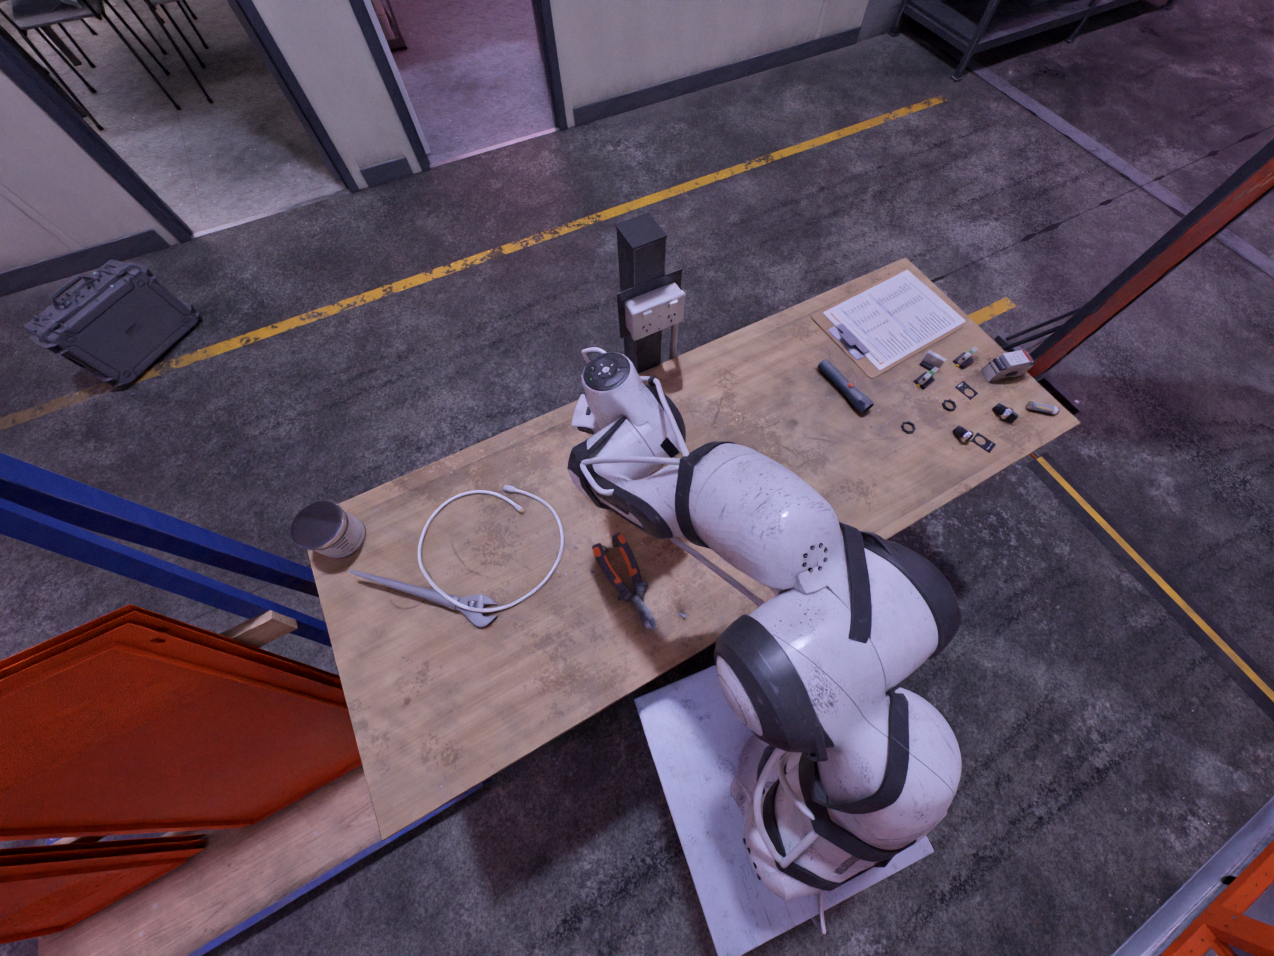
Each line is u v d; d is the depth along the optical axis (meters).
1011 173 2.897
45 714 0.757
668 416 0.575
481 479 0.992
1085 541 1.912
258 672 0.938
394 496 0.972
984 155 2.966
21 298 2.325
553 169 2.822
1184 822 1.521
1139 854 1.483
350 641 0.853
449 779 0.769
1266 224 2.748
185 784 1.097
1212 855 1.486
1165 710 1.657
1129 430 2.138
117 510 0.688
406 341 2.264
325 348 2.236
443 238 2.560
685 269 2.500
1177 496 2.005
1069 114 3.174
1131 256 2.612
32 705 0.733
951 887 1.439
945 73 3.355
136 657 0.765
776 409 1.079
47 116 1.956
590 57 2.741
